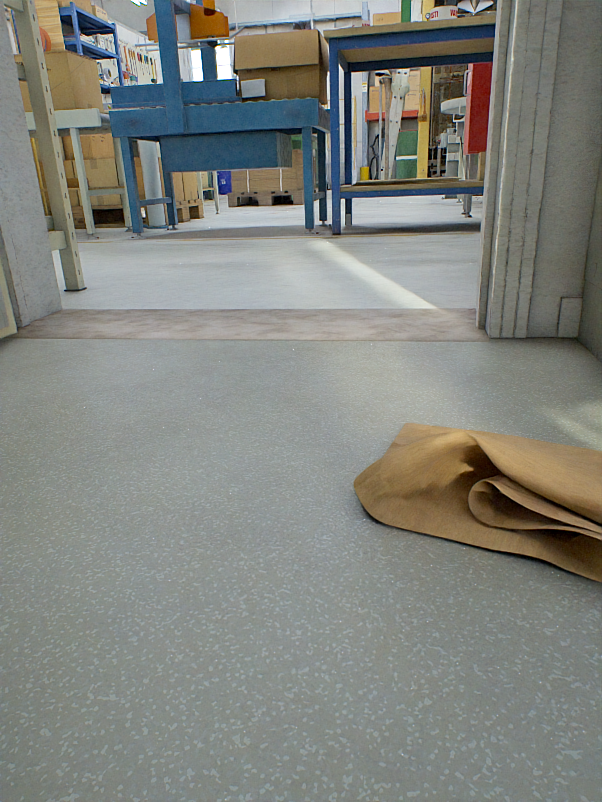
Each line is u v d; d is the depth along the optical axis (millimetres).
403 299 1356
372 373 861
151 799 280
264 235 3016
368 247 2345
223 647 368
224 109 2790
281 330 1105
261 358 955
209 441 659
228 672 349
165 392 818
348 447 630
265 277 1736
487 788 278
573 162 908
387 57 3052
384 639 369
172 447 648
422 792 278
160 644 372
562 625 375
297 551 459
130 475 589
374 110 10671
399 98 7576
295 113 2744
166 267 2022
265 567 441
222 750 302
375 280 1613
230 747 303
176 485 566
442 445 479
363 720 315
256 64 2779
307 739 306
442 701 324
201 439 665
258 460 609
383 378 838
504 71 909
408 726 311
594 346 899
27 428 715
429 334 1036
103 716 324
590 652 353
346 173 3337
